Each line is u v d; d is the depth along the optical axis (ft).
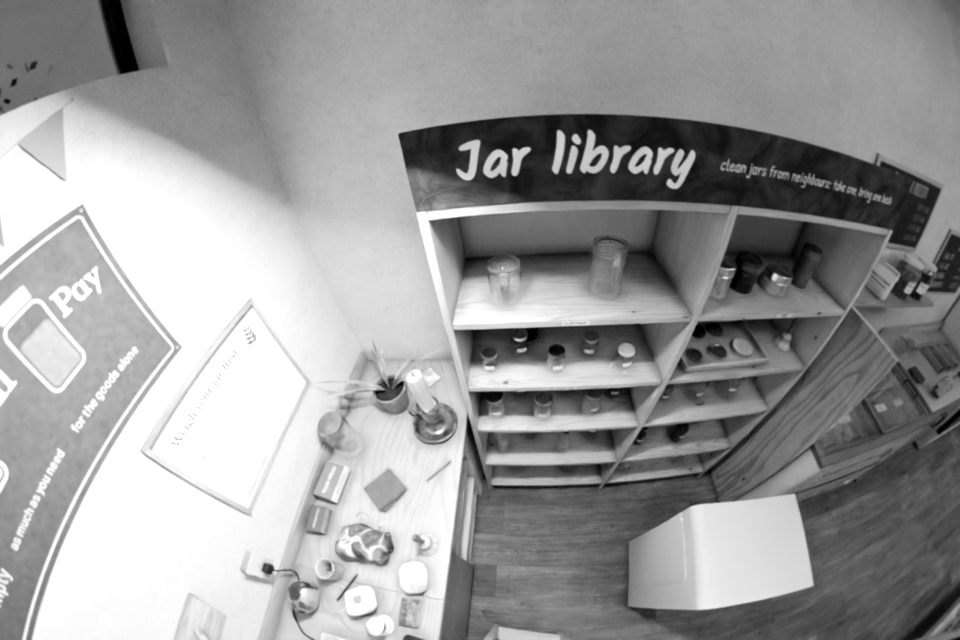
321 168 3.028
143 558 1.187
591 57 2.047
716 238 1.921
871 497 3.040
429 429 3.966
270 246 3.030
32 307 0.745
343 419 3.635
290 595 2.213
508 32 1.998
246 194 2.605
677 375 3.048
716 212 1.728
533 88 2.330
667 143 1.496
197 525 1.769
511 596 4.316
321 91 2.433
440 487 3.418
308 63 2.222
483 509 5.677
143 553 1.204
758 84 1.759
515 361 3.604
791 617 2.389
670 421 3.639
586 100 2.331
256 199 2.755
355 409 4.453
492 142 1.673
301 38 2.035
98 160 1.069
